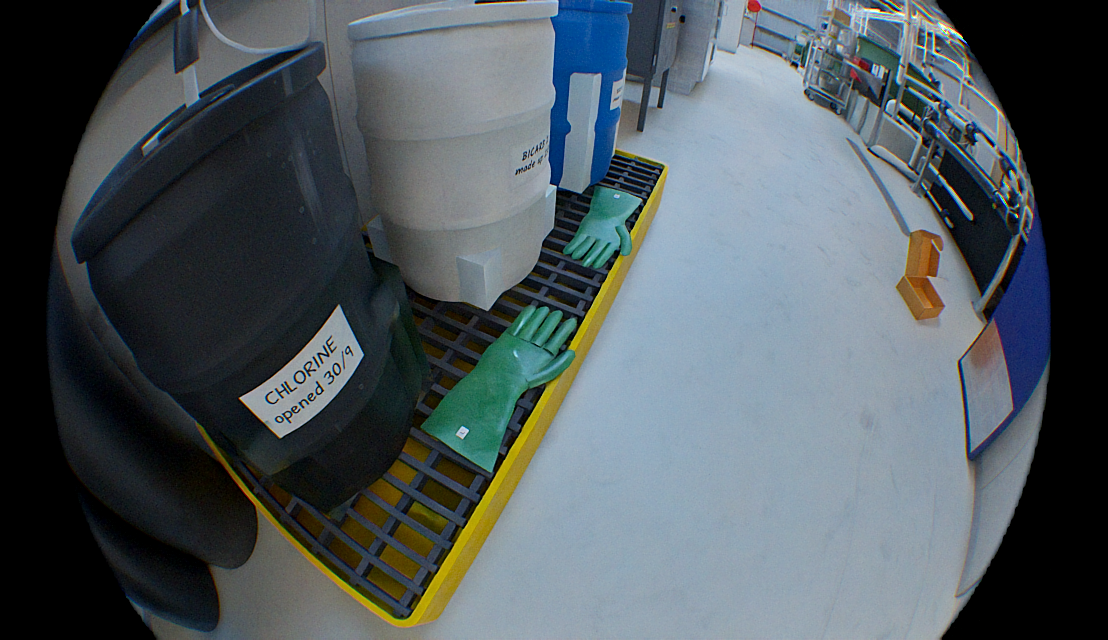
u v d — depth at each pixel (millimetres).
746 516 592
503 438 548
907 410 717
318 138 230
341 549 510
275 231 210
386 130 435
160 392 420
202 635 262
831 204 1398
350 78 629
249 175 170
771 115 2223
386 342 410
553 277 758
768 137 1837
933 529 461
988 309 1035
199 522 330
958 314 1025
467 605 488
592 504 617
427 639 437
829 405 741
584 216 883
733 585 505
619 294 928
